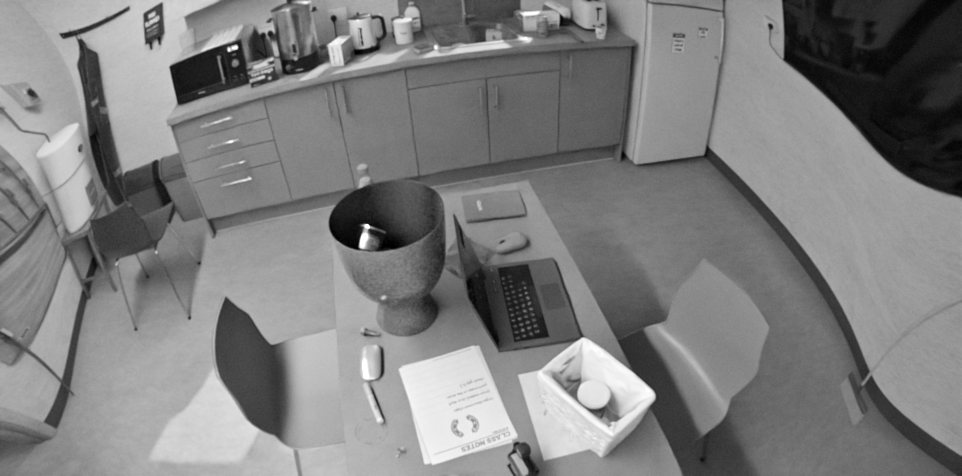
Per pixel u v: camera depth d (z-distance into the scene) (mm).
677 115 3024
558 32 2782
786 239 2598
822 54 1650
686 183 3116
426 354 1327
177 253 2862
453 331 1382
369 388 1233
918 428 1388
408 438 1138
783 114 2356
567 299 1425
